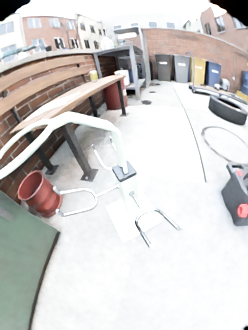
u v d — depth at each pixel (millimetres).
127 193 353
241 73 1486
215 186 550
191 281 304
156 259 404
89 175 724
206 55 1766
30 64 466
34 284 286
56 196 607
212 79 2068
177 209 525
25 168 730
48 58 582
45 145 890
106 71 1569
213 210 474
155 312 246
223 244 357
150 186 632
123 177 299
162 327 181
